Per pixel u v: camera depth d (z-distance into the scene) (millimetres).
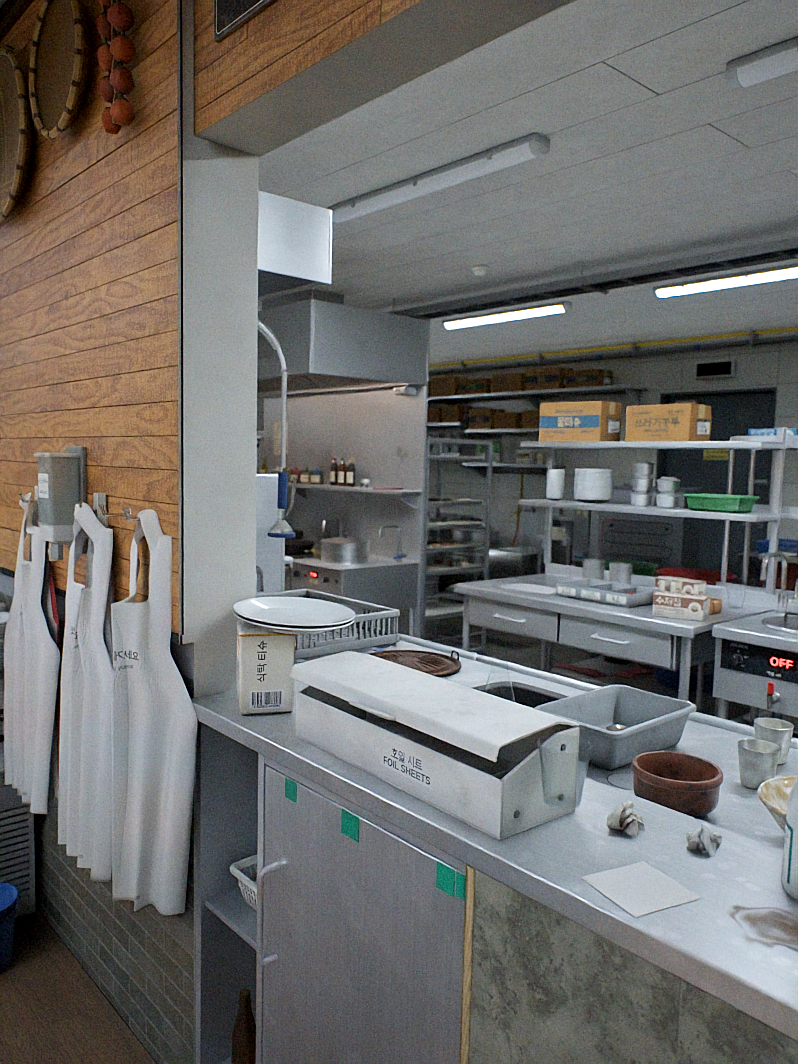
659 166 3090
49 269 2176
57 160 2093
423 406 5246
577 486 4119
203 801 1750
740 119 2662
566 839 1119
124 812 1776
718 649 3200
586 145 2904
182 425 1658
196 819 1766
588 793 1277
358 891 1341
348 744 1376
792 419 6216
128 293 1810
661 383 7025
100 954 2219
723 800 1387
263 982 1590
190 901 1794
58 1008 2153
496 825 1112
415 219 3840
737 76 2275
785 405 6251
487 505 5776
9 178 2370
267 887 1557
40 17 1989
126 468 1863
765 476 6489
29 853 2495
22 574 2227
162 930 1911
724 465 6739
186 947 1818
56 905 2483
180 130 1606
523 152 2852
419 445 5291
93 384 1986
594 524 6068
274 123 1555
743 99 2517
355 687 1352
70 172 2031
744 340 6402
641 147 2910
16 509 2485
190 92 1613
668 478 3798
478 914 1106
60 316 2131
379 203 3443
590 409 4025
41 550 2212
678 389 6911
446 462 9036
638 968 920
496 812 1111
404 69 1328
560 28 2132
